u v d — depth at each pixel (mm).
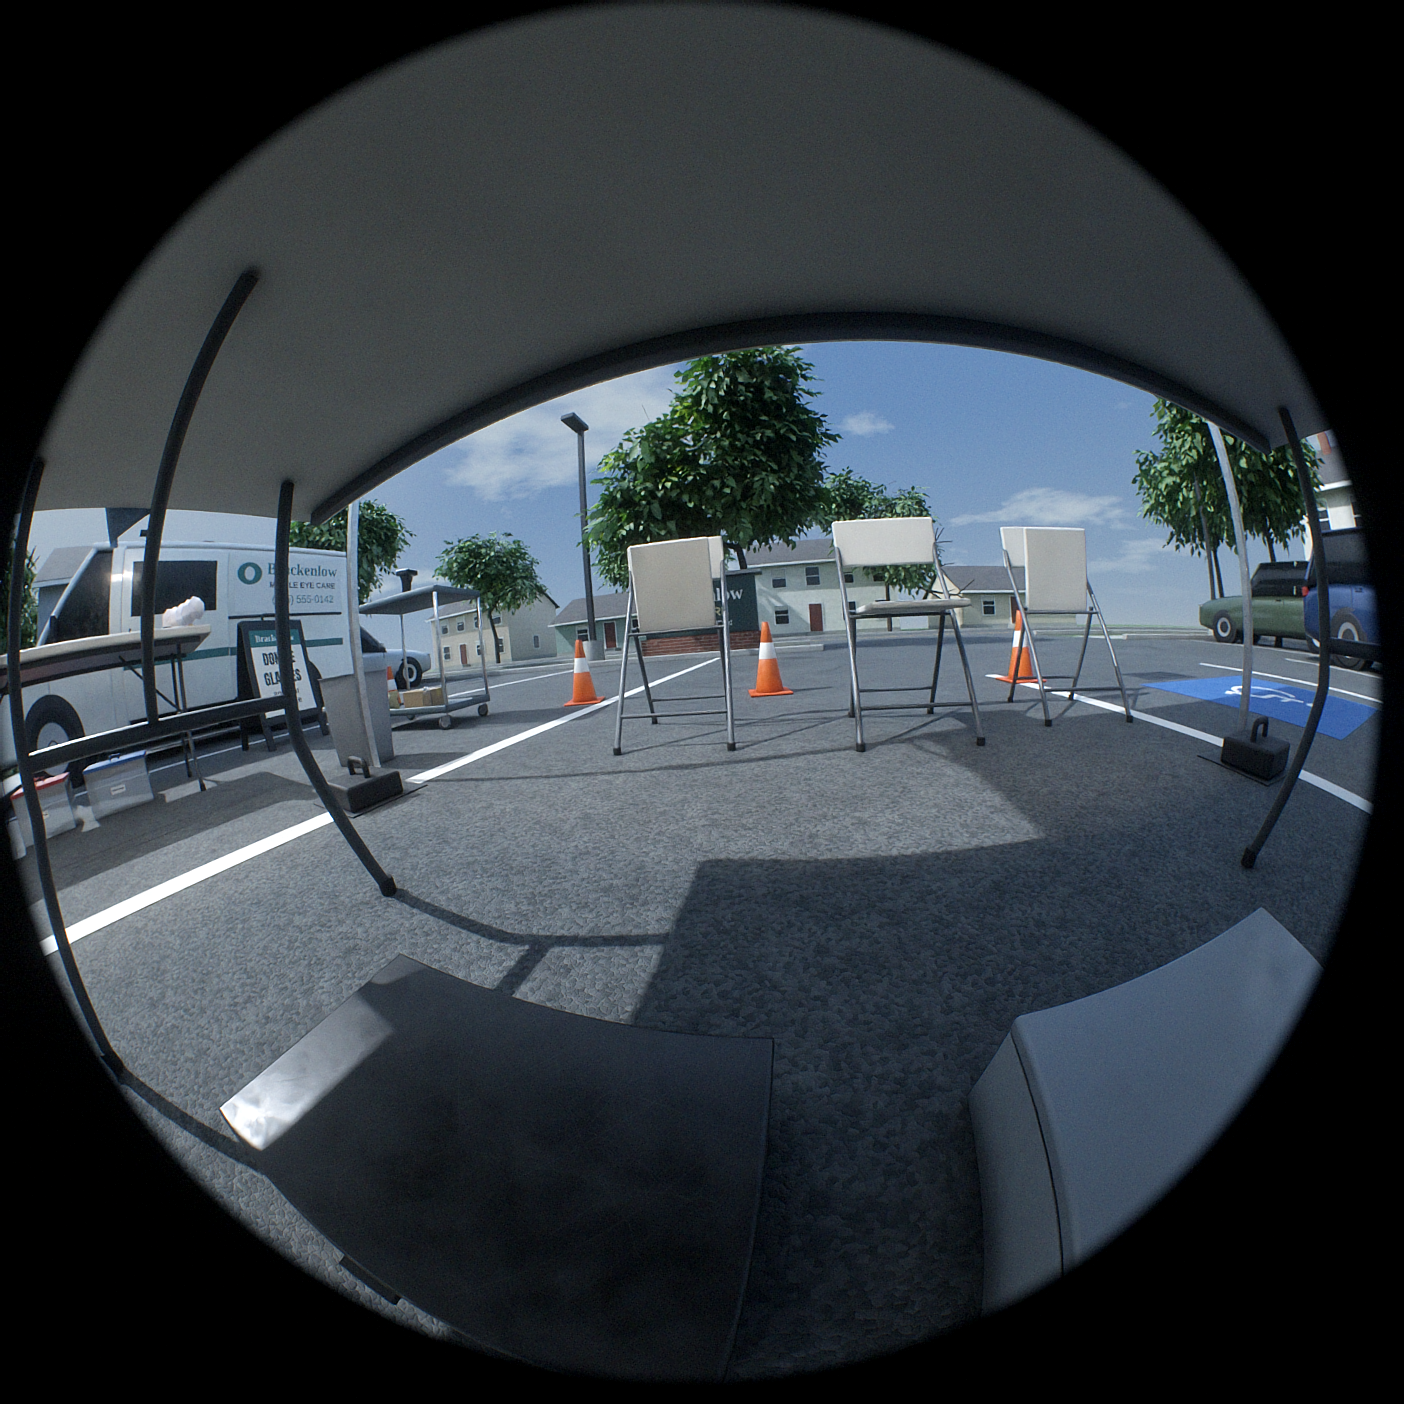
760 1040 197
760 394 6009
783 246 186
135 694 1080
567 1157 112
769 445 6613
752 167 108
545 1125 132
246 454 248
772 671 2410
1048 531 1146
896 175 91
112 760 488
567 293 228
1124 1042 82
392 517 10218
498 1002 229
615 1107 150
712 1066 180
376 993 208
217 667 1924
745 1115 141
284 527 363
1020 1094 107
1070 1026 121
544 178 104
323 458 349
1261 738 294
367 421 320
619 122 67
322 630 3136
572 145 80
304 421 261
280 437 261
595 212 144
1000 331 218
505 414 374
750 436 6342
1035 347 211
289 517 369
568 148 82
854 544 1426
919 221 129
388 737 1444
